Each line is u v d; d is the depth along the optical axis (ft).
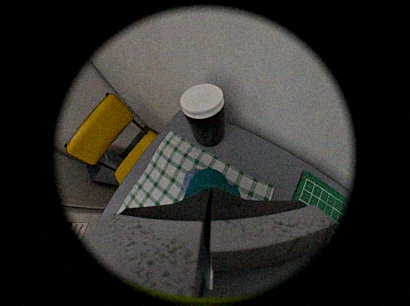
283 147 0.820
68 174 1.680
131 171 0.944
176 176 0.855
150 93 1.452
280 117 0.622
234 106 0.804
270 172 0.754
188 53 0.590
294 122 0.576
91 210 1.633
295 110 0.512
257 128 0.849
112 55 0.996
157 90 1.263
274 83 0.472
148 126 4.077
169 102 1.373
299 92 0.418
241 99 0.706
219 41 0.431
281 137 0.751
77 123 2.030
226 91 0.723
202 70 0.669
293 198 0.643
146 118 3.087
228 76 0.606
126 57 0.922
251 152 0.835
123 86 1.840
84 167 2.483
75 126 2.010
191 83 0.845
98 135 1.404
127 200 0.836
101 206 1.908
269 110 0.636
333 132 0.421
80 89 1.716
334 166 0.558
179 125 1.049
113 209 0.826
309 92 0.381
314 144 0.579
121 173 1.967
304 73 0.332
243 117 0.846
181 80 0.875
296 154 0.773
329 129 0.430
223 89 0.722
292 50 0.289
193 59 0.619
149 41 0.610
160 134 1.047
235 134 0.916
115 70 1.369
